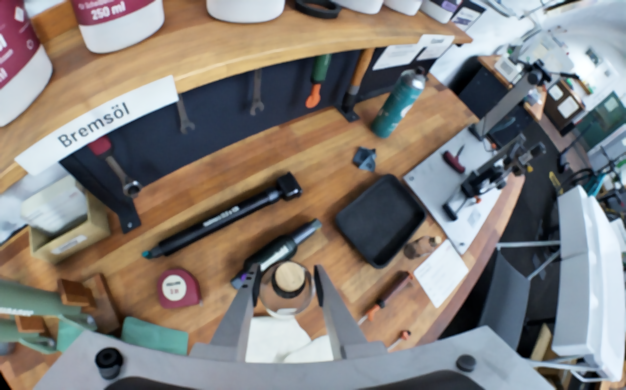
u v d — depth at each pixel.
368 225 0.509
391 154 0.632
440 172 0.638
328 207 0.507
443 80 1.688
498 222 0.634
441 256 0.520
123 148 0.266
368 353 0.068
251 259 0.375
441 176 0.632
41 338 0.166
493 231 0.610
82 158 0.218
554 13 1.127
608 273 0.657
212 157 0.490
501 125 0.969
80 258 0.303
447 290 0.480
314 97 0.416
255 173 0.500
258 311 0.373
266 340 0.347
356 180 0.560
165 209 0.409
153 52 0.108
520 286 1.247
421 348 0.056
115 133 0.238
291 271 0.121
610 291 0.589
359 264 0.464
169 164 0.365
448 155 0.662
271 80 0.372
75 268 0.290
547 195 2.377
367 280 0.451
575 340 0.404
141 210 0.391
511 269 1.304
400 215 0.543
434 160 0.655
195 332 0.324
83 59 0.093
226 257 0.403
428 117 0.775
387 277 0.464
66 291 0.196
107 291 0.291
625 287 1.676
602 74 3.316
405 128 0.705
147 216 0.390
